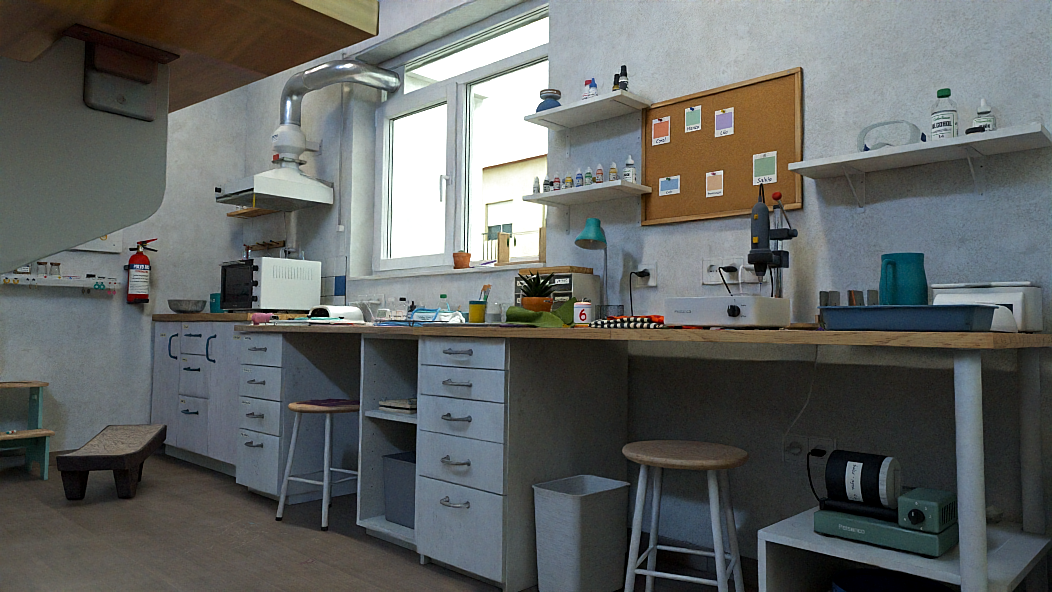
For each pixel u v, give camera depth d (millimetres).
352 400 2994
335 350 3242
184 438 3889
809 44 2133
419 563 2321
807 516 1727
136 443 3315
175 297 4382
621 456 2459
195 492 3288
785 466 2122
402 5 3555
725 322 1615
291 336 3091
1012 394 1749
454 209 3428
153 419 4210
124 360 4173
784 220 2159
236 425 3471
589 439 2337
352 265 3808
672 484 2382
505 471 2063
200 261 4495
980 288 1653
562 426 2244
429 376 2307
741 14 2291
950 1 1883
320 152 4046
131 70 371
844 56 2061
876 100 1995
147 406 4254
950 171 1862
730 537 1889
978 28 1837
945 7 1891
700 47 2388
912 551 1435
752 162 2225
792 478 2106
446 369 2250
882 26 1995
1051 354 1701
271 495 3176
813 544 1513
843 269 2033
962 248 1835
